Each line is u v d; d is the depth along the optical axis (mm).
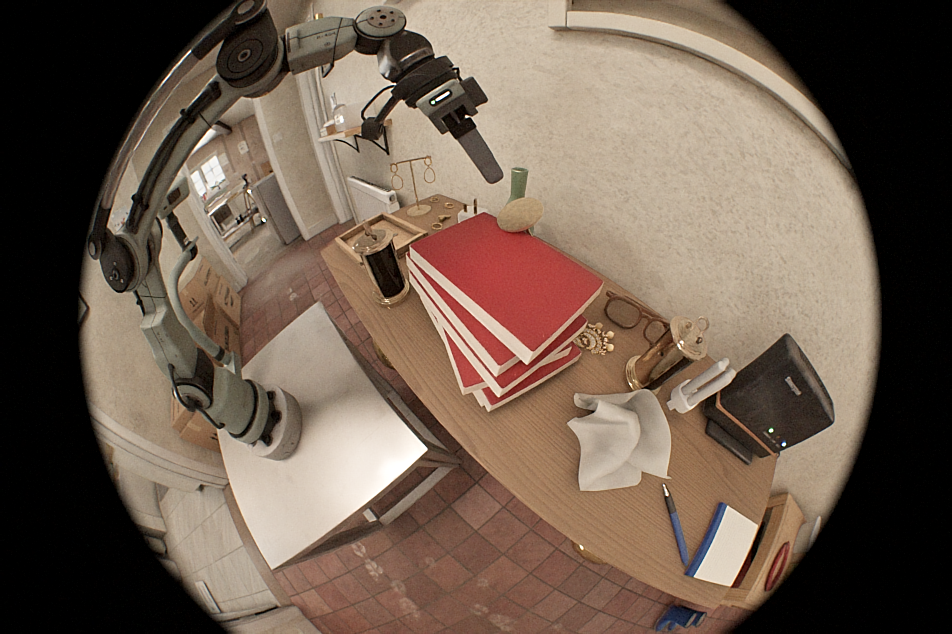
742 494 103
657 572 87
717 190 147
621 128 196
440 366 258
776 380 87
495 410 227
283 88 758
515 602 427
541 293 192
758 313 162
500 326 174
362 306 315
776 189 71
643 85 129
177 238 157
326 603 296
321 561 465
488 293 193
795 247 76
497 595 457
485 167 179
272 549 140
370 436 308
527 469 189
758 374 110
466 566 555
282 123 1014
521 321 174
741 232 145
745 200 120
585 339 271
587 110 210
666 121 144
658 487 156
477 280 203
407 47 82
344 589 391
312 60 59
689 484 146
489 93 283
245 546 334
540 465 190
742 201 124
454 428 216
